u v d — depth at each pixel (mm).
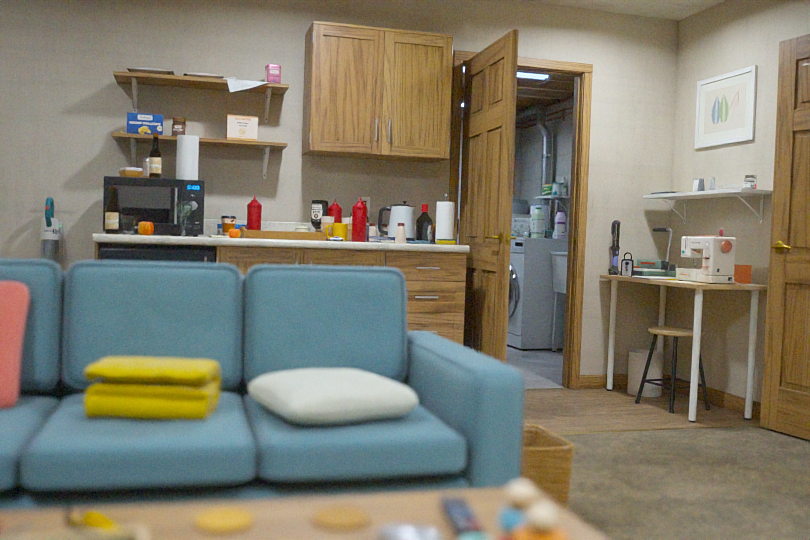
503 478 2118
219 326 2510
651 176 5209
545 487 2677
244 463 1930
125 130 4350
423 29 4756
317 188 4643
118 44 4315
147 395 2051
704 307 4889
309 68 4372
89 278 2427
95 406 2034
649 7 4936
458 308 4285
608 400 4791
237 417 2180
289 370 2545
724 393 4673
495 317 4201
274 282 2567
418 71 4450
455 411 2220
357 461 2001
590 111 5055
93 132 4307
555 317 6819
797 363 3943
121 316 2430
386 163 4741
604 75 5082
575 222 5108
